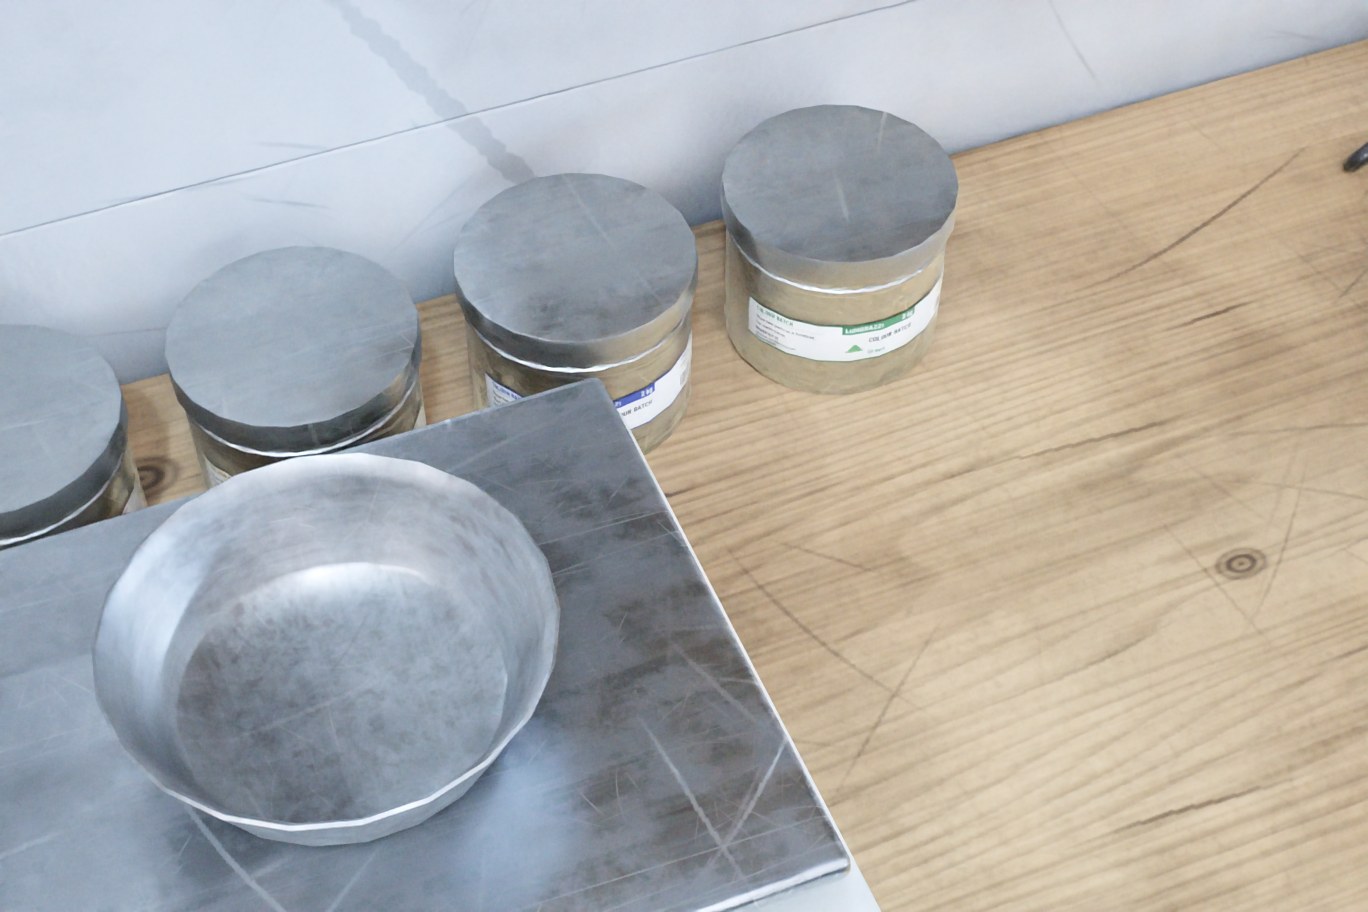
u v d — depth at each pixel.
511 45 0.957
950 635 0.914
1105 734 0.882
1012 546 0.945
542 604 0.732
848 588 0.930
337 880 0.716
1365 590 0.930
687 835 0.727
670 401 0.964
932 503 0.961
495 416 0.849
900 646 0.911
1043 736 0.882
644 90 1.006
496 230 0.945
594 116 1.005
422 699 0.759
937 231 0.946
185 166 0.936
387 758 0.743
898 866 0.843
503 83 0.970
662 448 0.981
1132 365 1.015
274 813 0.724
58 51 0.870
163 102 0.908
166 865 0.719
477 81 0.964
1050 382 1.008
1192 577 0.934
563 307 0.915
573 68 0.980
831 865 0.721
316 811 0.728
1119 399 1.001
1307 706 0.891
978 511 0.958
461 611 0.774
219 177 0.947
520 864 0.720
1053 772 0.871
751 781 0.741
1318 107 1.135
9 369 0.891
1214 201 1.088
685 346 0.956
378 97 0.949
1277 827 0.854
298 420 0.873
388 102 0.953
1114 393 1.004
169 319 0.995
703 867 0.719
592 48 0.976
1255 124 1.126
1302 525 0.953
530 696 0.706
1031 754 0.876
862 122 0.992
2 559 0.802
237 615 0.773
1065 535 0.949
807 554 0.942
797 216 0.951
